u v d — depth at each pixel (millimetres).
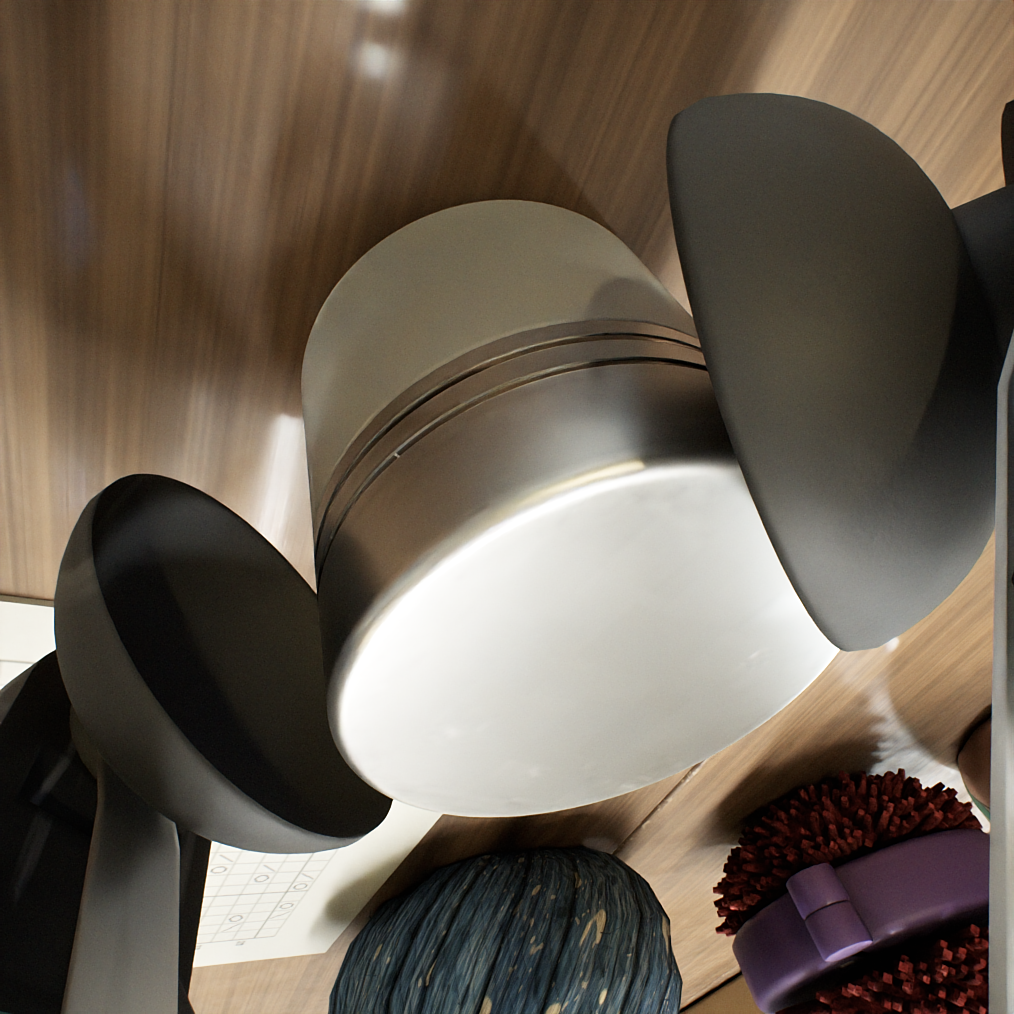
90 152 68
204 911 183
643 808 215
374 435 59
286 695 81
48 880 53
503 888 184
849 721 211
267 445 95
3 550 96
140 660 69
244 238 77
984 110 89
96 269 75
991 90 87
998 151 93
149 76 65
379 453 57
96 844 51
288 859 175
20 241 72
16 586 100
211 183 72
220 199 74
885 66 82
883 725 220
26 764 57
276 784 70
